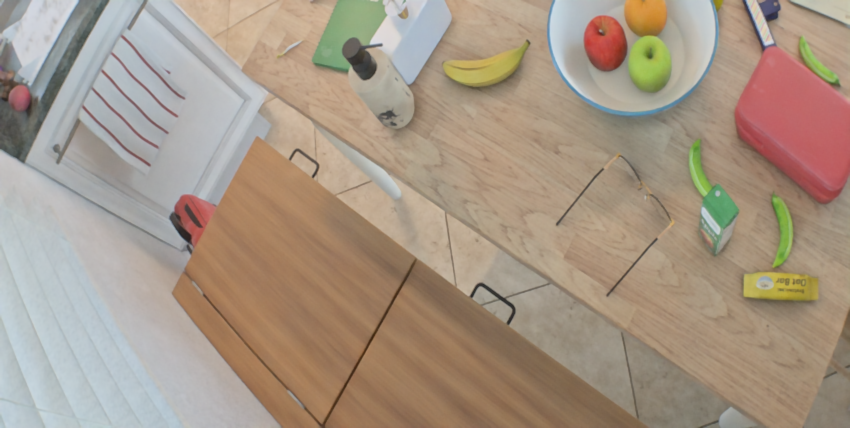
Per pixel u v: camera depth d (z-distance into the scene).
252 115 2.187
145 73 1.668
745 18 0.896
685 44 0.913
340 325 1.366
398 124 1.071
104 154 1.723
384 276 1.361
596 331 1.582
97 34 1.548
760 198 0.806
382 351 1.305
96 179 1.732
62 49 1.489
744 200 0.816
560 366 1.147
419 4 1.047
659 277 0.838
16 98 1.427
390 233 1.927
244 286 1.510
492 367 1.200
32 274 0.729
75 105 1.579
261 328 1.449
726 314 0.780
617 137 0.930
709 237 0.779
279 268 1.483
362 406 1.283
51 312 0.684
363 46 0.930
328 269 1.425
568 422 1.105
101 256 1.407
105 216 1.742
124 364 0.747
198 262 1.602
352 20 1.215
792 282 0.732
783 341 0.731
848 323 0.931
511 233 0.952
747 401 0.729
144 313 1.319
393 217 1.941
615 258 0.874
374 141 1.111
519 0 1.084
